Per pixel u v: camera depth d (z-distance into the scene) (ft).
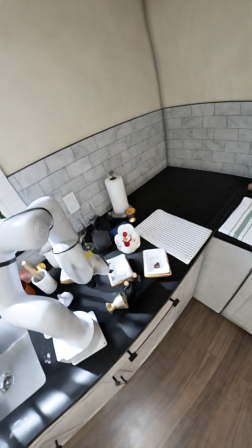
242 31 1.496
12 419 1.096
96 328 1.493
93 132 2.506
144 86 2.780
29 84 1.661
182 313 3.921
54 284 2.168
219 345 3.089
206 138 3.034
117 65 2.255
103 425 2.550
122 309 1.716
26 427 1.036
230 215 2.248
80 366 1.380
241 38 1.536
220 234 2.060
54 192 2.445
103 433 2.435
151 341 2.654
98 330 1.528
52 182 2.362
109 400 2.702
